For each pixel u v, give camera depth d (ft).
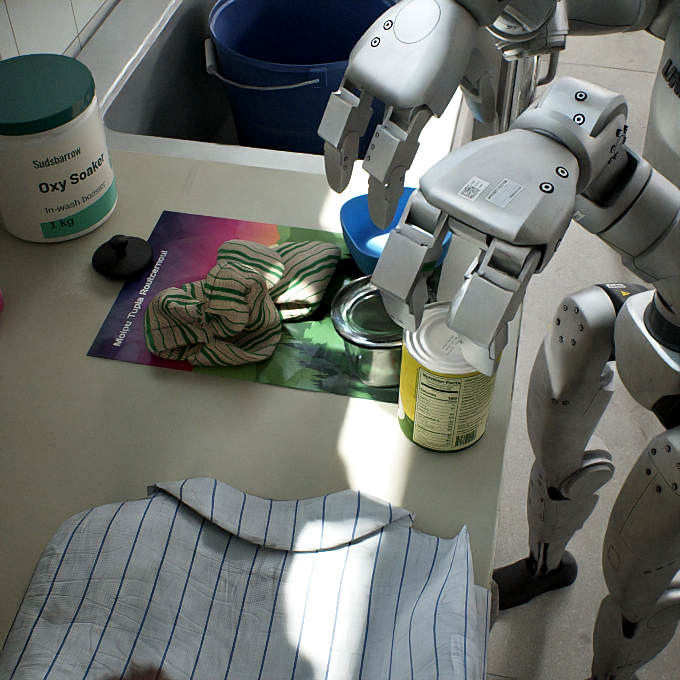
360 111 2.318
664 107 2.875
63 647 1.955
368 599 2.184
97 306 2.928
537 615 5.383
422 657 1.982
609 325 3.798
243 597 2.186
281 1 4.672
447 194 1.746
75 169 2.971
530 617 5.375
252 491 2.451
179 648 2.059
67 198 3.018
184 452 2.539
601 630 4.368
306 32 4.796
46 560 2.141
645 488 3.480
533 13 2.265
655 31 2.996
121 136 3.625
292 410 2.637
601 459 4.548
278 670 2.055
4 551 2.330
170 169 3.414
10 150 2.853
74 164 2.958
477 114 2.481
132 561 2.136
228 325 2.655
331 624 2.140
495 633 5.310
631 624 4.169
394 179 2.249
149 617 2.062
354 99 2.309
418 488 2.454
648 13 2.858
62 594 2.060
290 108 4.208
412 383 2.394
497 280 1.729
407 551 2.275
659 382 3.405
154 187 3.342
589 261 7.464
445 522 2.382
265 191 3.319
